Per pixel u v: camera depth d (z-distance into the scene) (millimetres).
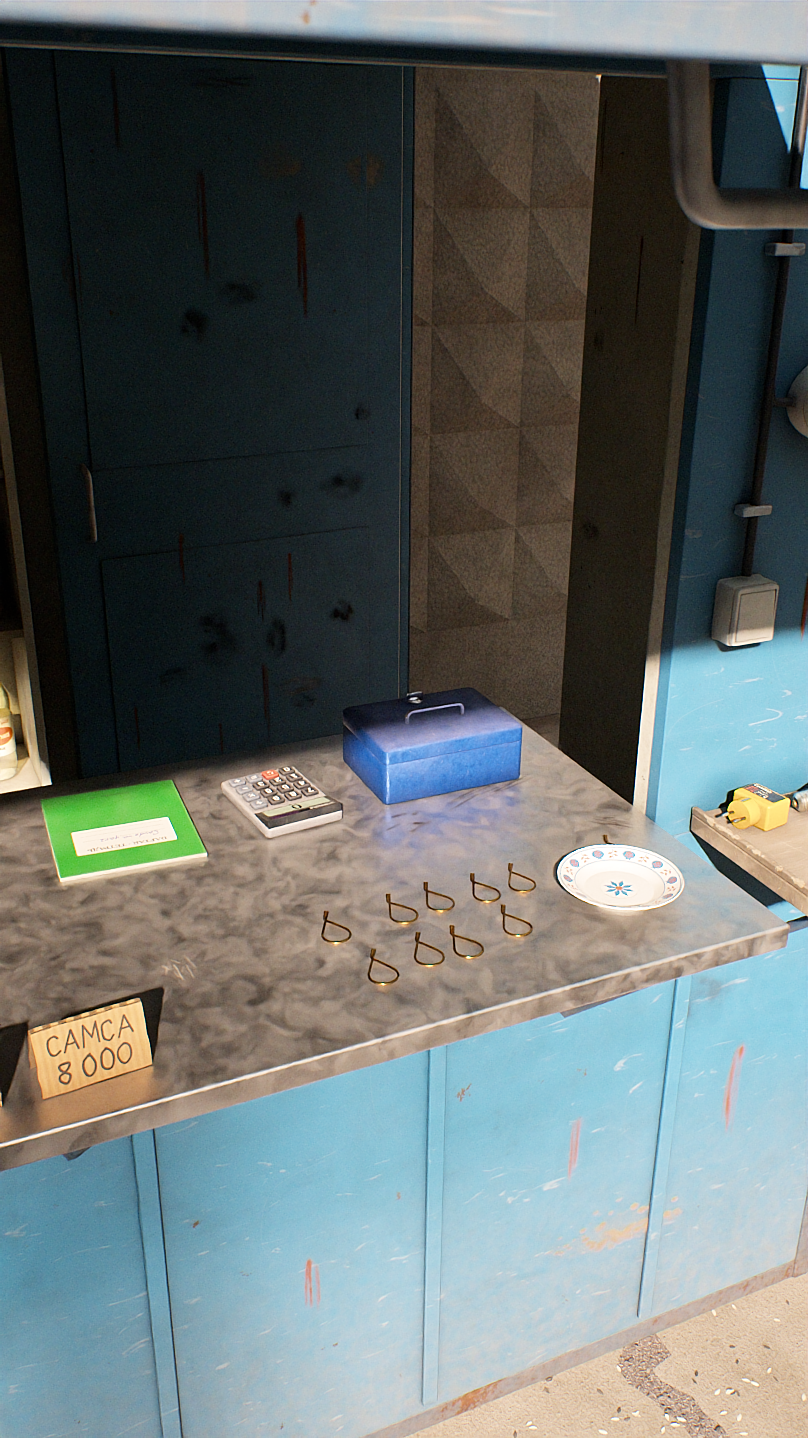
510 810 1577
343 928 1323
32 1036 1072
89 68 2388
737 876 1660
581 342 3659
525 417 3681
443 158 3291
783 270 1315
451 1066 1571
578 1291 1853
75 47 1006
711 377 1348
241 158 2583
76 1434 1538
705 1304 2005
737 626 1445
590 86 3391
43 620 2921
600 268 2121
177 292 2618
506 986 1234
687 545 1419
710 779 1572
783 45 287
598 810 1579
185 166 2536
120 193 2495
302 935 1313
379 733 1596
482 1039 1576
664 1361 1932
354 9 245
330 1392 1705
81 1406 1524
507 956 1281
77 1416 1527
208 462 2789
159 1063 1122
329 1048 1143
